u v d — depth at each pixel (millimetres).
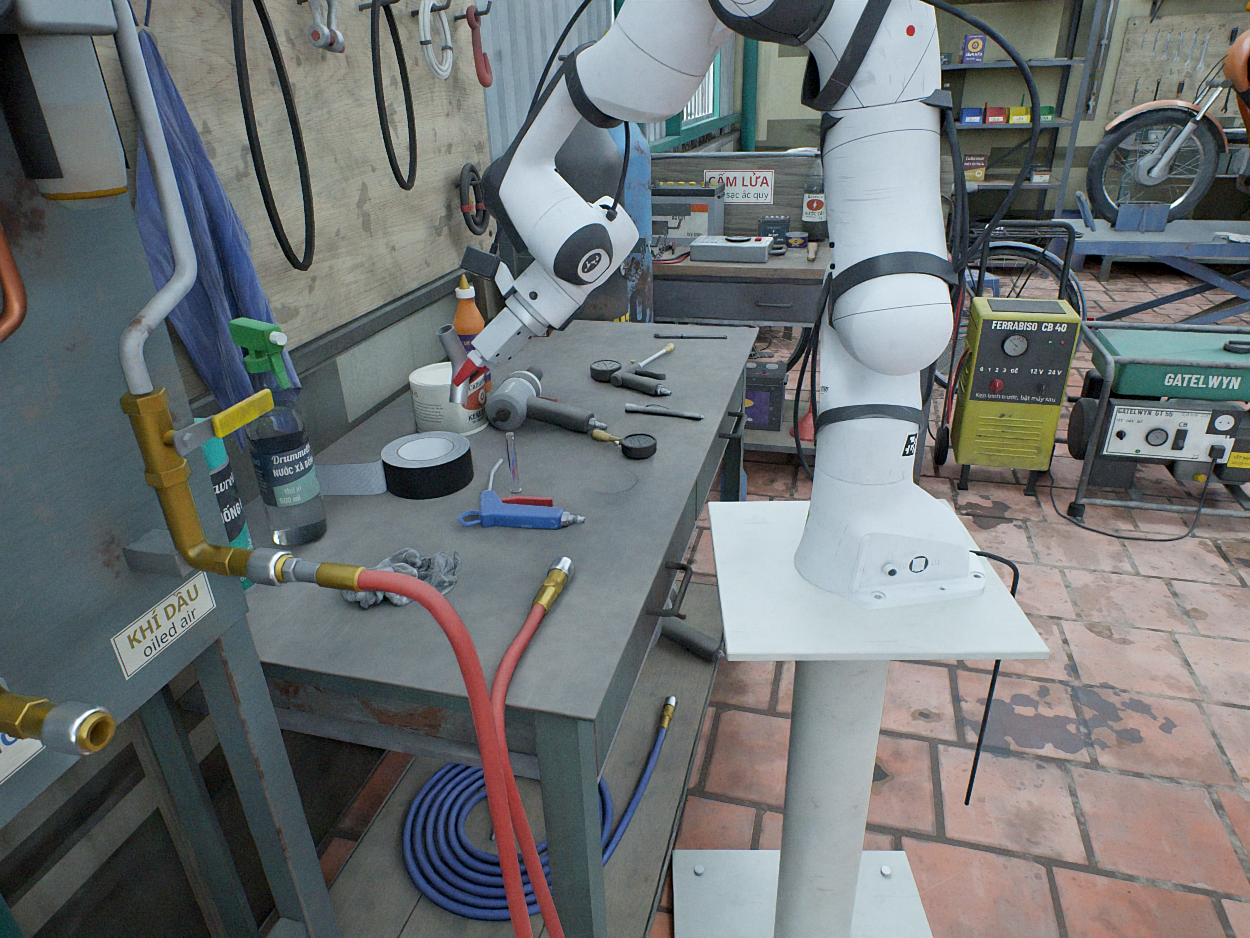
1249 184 5587
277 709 979
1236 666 2005
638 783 1533
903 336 742
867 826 1621
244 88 1001
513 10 2320
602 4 3069
